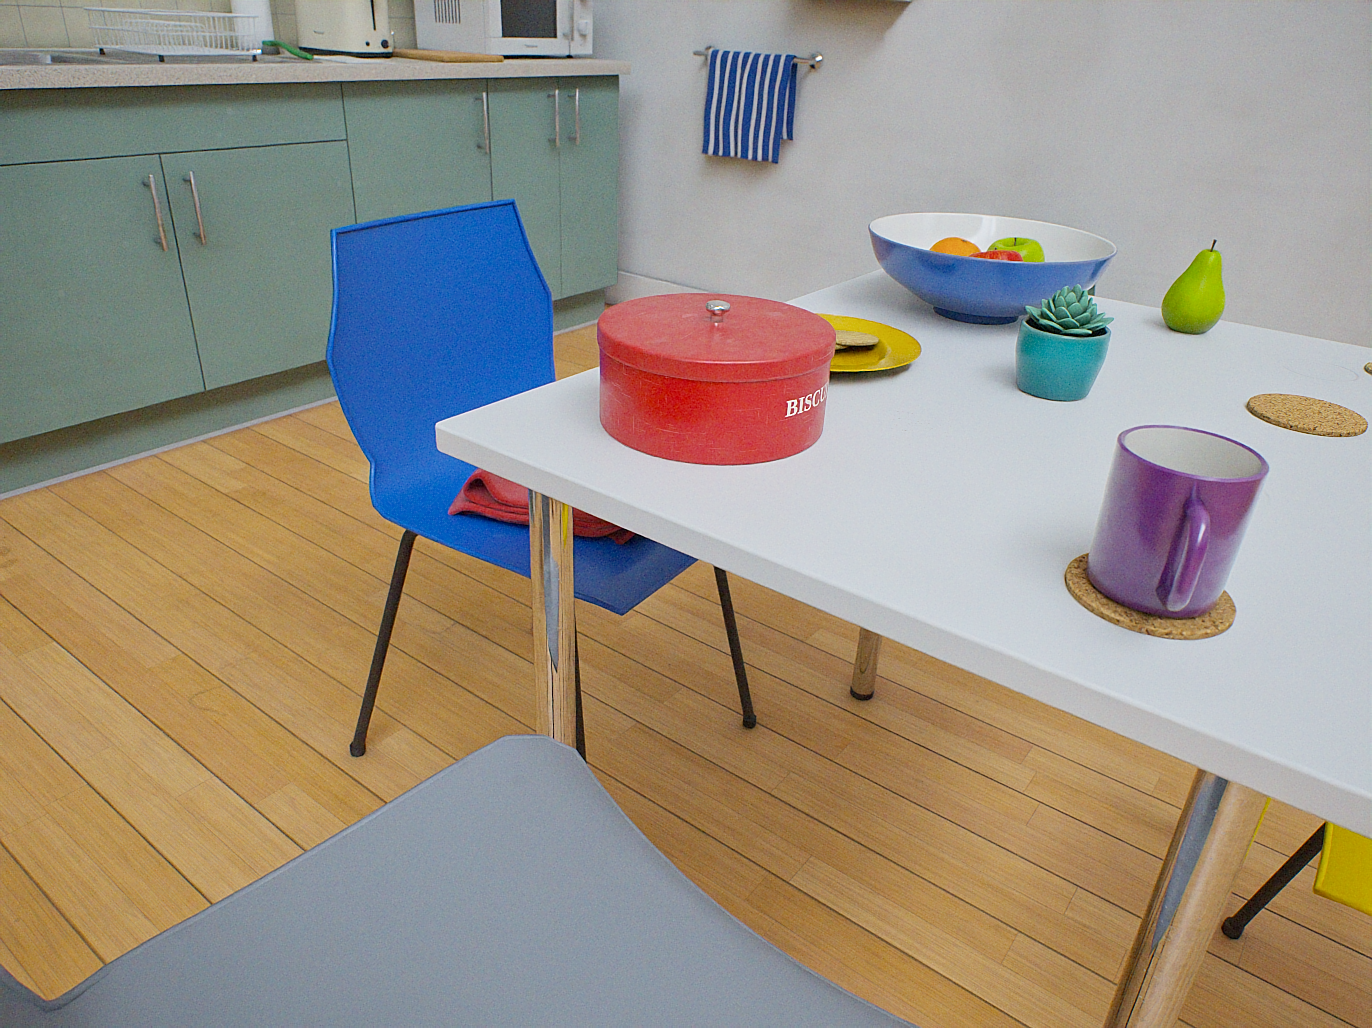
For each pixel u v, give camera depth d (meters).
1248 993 1.207
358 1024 0.643
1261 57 2.363
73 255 2.131
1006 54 2.712
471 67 2.757
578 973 0.684
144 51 2.283
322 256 2.613
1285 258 2.474
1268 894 1.219
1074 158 2.696
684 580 2.033
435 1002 0.661
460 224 1.382
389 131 2.657
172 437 2.504
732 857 1.368
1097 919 1.299
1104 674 0.538
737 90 3.173
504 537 1.218
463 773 0.819
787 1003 0.663
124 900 1.261
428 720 1.602
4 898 1.256
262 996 0.650
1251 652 0.563
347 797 1.440
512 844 0.772
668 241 3.653
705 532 0.668
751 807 1.456
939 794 1.498
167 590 1.917
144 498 2.259
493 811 0.795
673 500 0.708
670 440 0.761
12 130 1.971
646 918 0.726
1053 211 2.778
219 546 2.077
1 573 1.946
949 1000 1.181
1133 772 1.561
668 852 1.371
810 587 0.626
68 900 1.257
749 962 0.695
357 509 2.255
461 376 1.431
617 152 3.396
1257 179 2.453
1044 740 1.622
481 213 1.403
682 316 0.818
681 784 1.494
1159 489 0.548
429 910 0.718
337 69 2.441
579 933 0.711
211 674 1.686
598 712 1.639
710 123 3.275
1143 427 0.600
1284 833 1.454
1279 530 0.705
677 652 1.802
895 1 2.847
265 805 1.419
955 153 2.891
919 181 2.987
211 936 0.676
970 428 0.860
